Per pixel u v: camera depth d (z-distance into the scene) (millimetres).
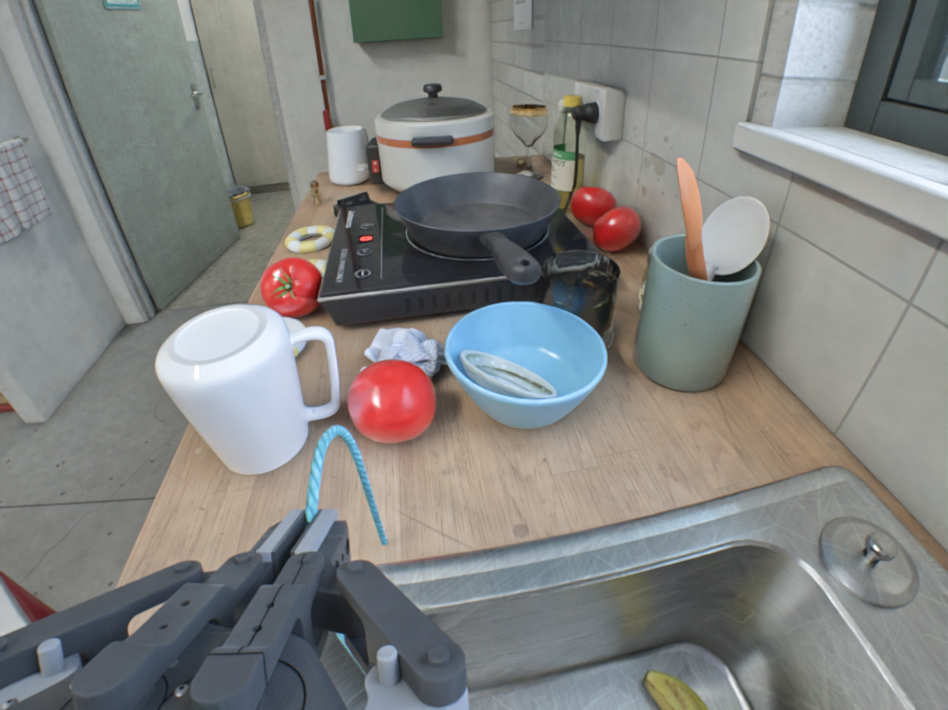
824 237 362
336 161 994
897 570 250
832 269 357
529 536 309
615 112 712
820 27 369
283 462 365
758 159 432
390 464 368
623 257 680
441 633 97
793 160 368
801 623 271
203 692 70
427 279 525
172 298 2294
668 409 410
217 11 3056
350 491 345
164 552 293
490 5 1674
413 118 828
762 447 362
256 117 3509
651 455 365
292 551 138
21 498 1229
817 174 344
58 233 1700
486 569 286
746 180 455
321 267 657
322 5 1584
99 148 1782
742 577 306
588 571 281
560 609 287
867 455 330
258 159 3686
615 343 500
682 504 322
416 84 1797
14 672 82
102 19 1743
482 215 677
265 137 3604
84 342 1798
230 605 110
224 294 2347
